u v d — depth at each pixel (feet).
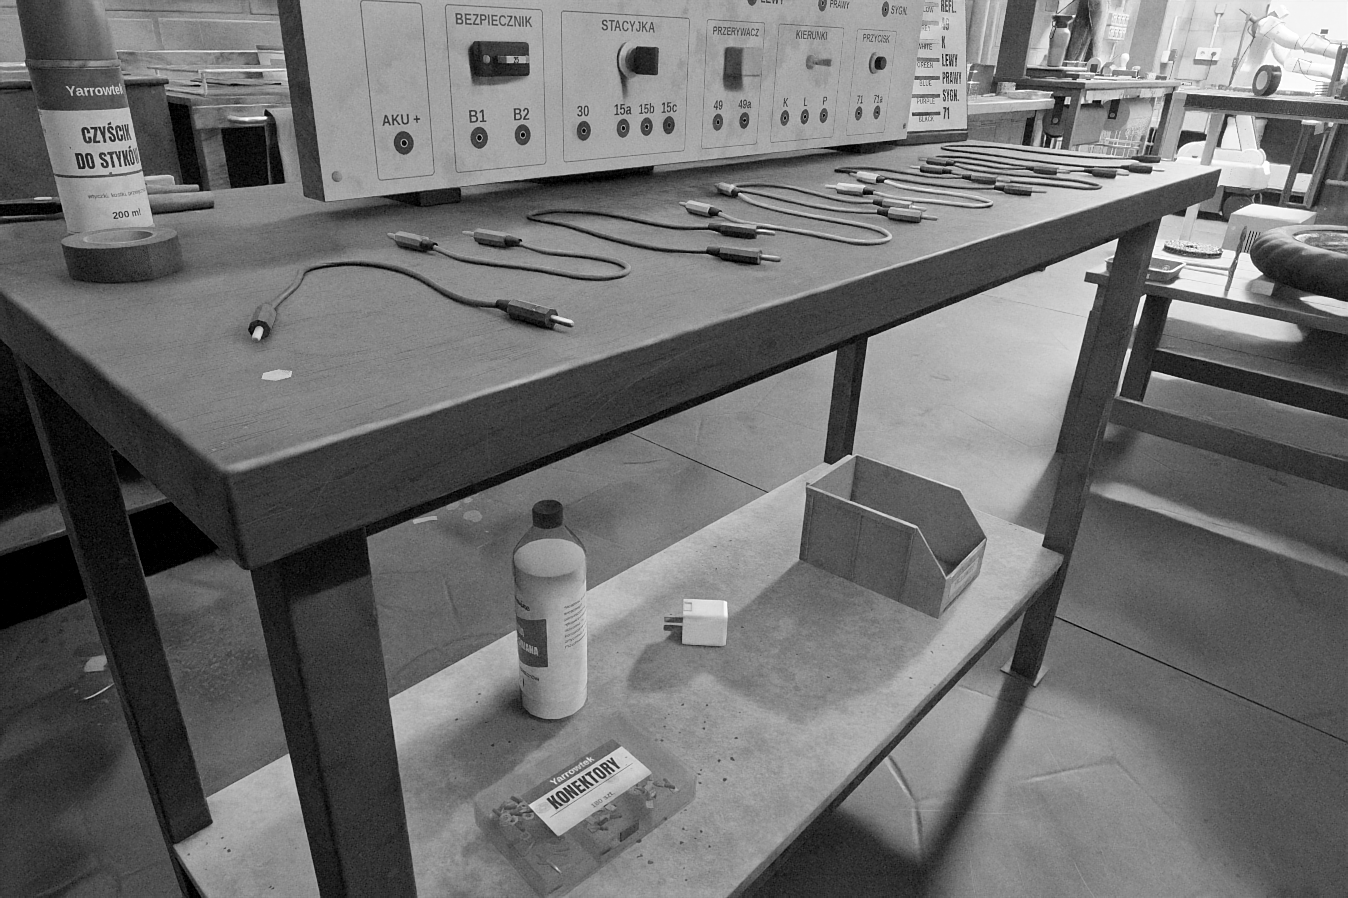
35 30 1.643
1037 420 8.361
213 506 0.954
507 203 2.349
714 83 2.916
